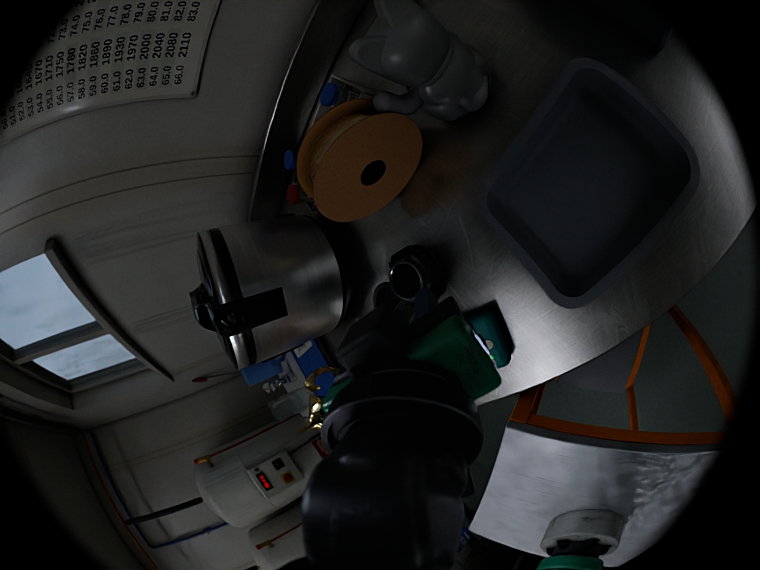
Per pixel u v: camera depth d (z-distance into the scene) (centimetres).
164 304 59.9
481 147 20.8
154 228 39.6
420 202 28.3
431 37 10.9
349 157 19.9
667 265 9.2
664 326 43.5
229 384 174.6
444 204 26.0
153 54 14.4
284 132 39.6
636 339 39.9
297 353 67.5
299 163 21.7
